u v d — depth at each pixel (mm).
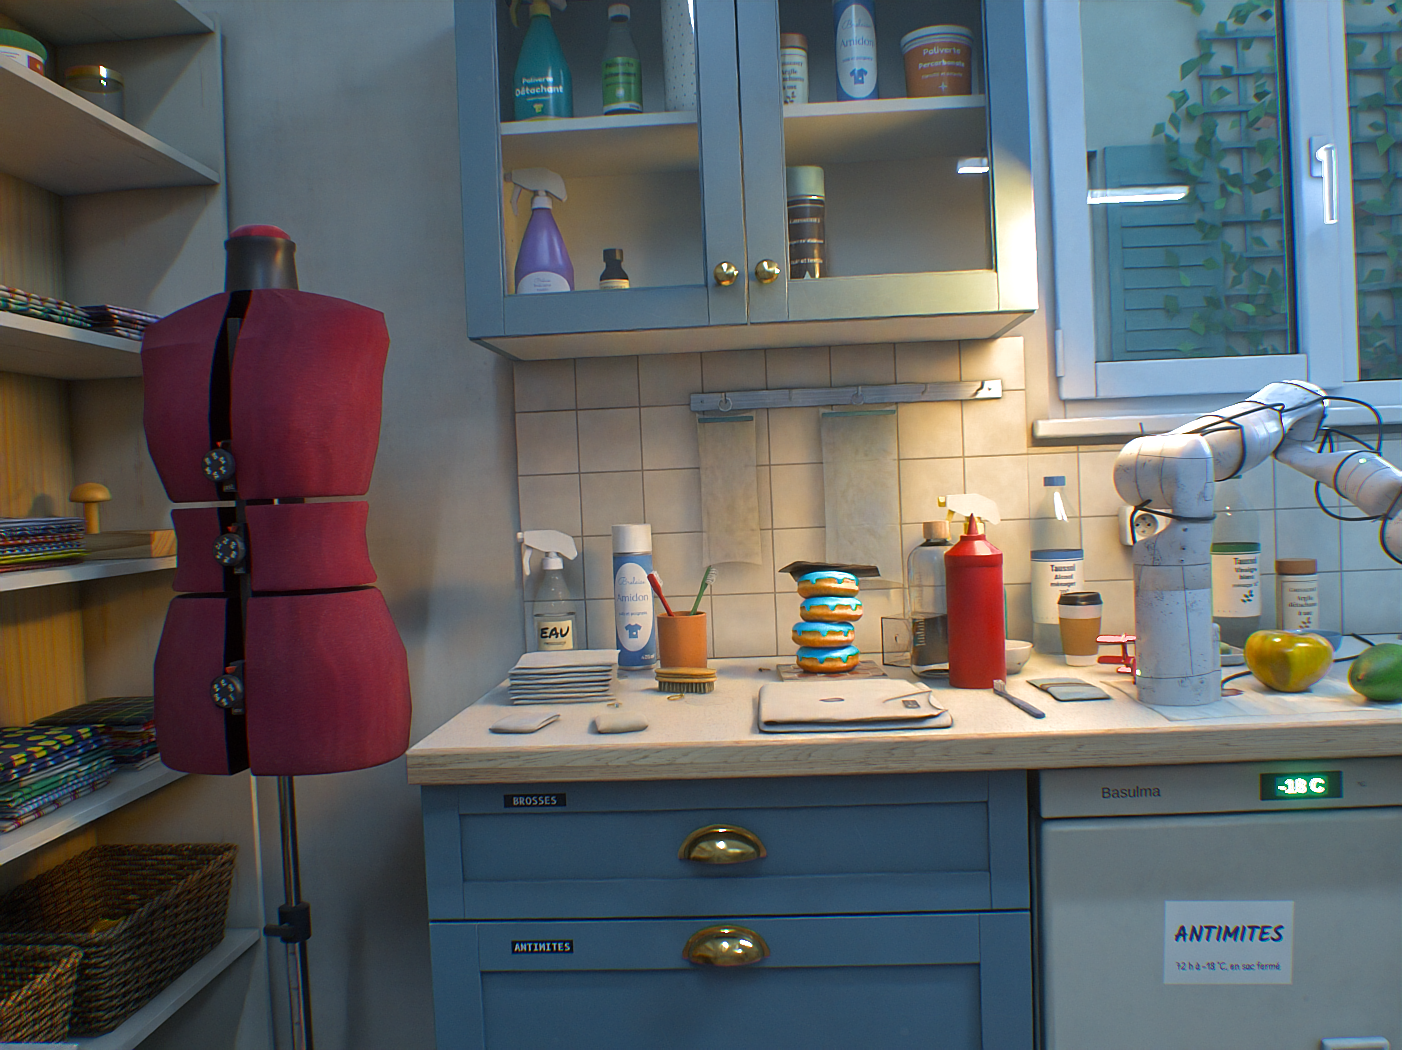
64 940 1536
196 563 1520
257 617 1491
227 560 1480
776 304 1644
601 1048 1382
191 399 1480
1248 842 1329
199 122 1942
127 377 1963
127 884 1954
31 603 1844
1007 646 1745
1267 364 1976
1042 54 2004
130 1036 1575
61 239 1958
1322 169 1950
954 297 1629
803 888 1354
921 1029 1359
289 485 1479
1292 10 1957
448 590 1999
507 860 1382
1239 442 1514
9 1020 1343
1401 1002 1324
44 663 1871
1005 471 1929
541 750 1322
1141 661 1429
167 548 1757
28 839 1377
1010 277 1623
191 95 1942
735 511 1958
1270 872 1328
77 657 1963
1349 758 1325
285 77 1990
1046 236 2013
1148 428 1891
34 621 1850
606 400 1965
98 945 1548
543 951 1374
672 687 1653
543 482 1976
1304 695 1426
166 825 1983
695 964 1364
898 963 1350
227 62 1995
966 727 1339
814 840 1359
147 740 1753
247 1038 1987
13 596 1800
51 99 1498
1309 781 1323
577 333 1677
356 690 1496
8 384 1807
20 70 1413
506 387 1983
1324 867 1324
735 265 1646
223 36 1994
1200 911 1334
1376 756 1326
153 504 1967
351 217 1990
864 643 1952
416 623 2005
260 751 1482
